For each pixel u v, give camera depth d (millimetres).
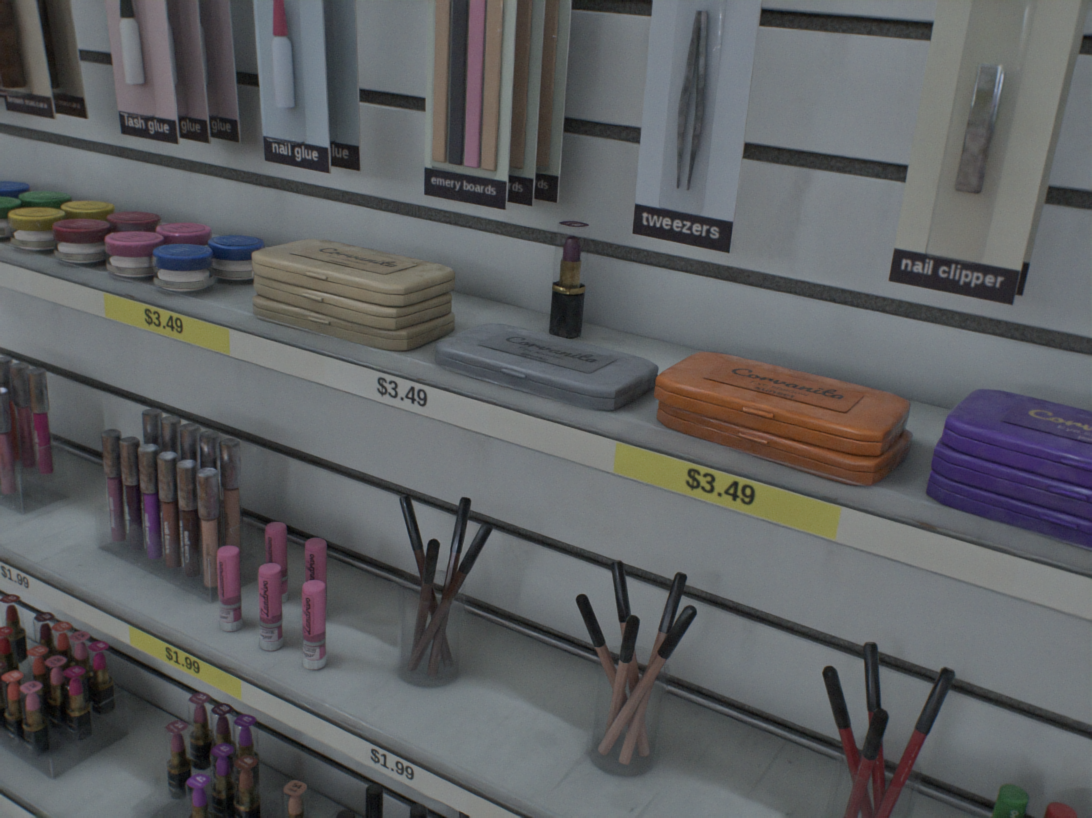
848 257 654
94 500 1023
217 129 855
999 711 683
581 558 824
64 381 1094
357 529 935
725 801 701
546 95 687
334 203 849
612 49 695
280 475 967
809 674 746
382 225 830
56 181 1015
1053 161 527
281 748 1075
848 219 648
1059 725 671
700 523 758
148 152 960
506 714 768
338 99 745
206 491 849
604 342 717
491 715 766
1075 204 595
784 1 632
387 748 730
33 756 1076
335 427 915
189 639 825
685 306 718
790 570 732
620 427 579
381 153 812
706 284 706
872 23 623
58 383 1100
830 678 621
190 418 1029
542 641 862
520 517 839
